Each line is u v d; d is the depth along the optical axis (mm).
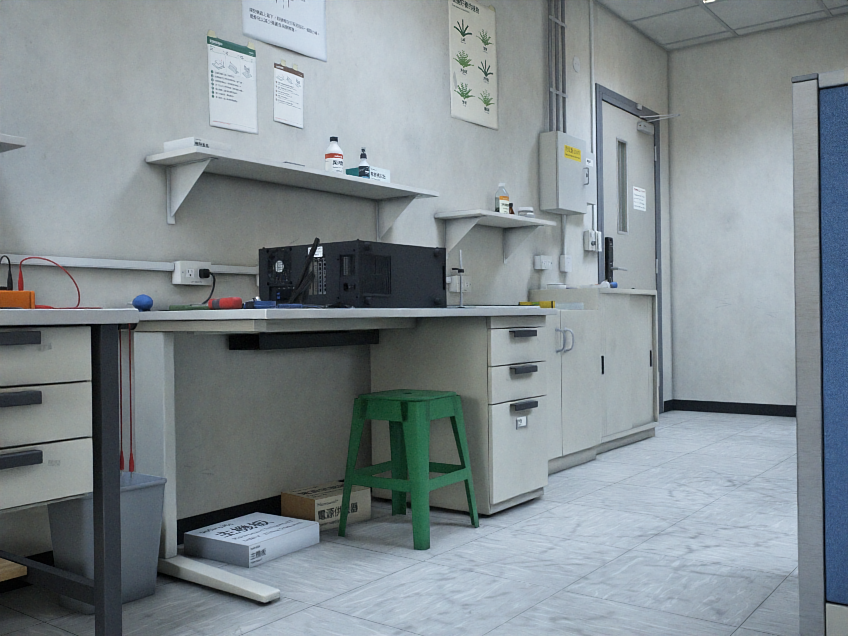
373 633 1872
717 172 5898
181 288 2651
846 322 1653
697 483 3470
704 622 1912
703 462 3954
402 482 2590
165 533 2302
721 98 5876
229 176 2812
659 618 1941
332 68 3224
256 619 1969
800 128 1699
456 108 3901
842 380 1658
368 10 3400
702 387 5976
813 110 1684
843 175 1653
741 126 5795
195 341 2693
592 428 4010
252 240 2891
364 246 2433
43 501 1614
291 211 3041
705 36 5791
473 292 4002
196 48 2708
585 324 3961
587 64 5027
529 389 3108
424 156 3697
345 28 3287
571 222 4836
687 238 6032
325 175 2829
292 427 3035
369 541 2641
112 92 2462
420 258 2657
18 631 1913
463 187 3942
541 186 4524
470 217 3721
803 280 1698
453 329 2994
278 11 2989
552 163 4482
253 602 2088
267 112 2952
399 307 2569
